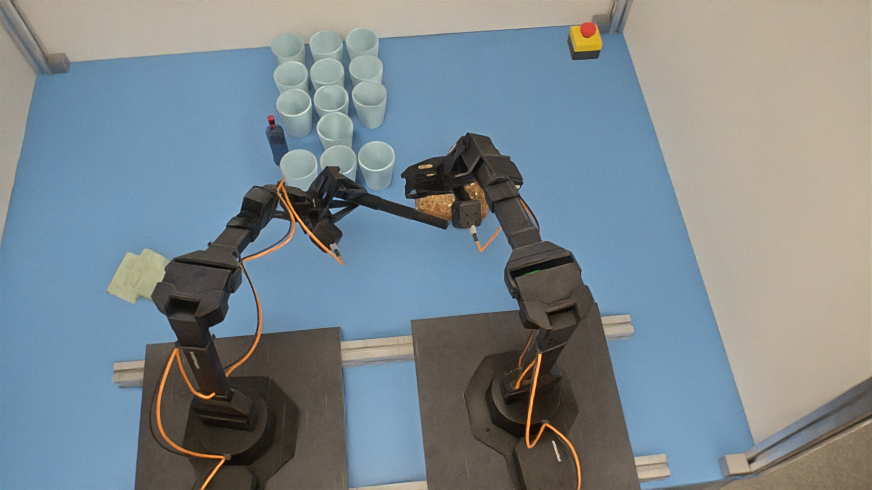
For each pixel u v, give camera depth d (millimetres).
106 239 1574
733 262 1398
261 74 1811
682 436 1379
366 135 1721
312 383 1374
